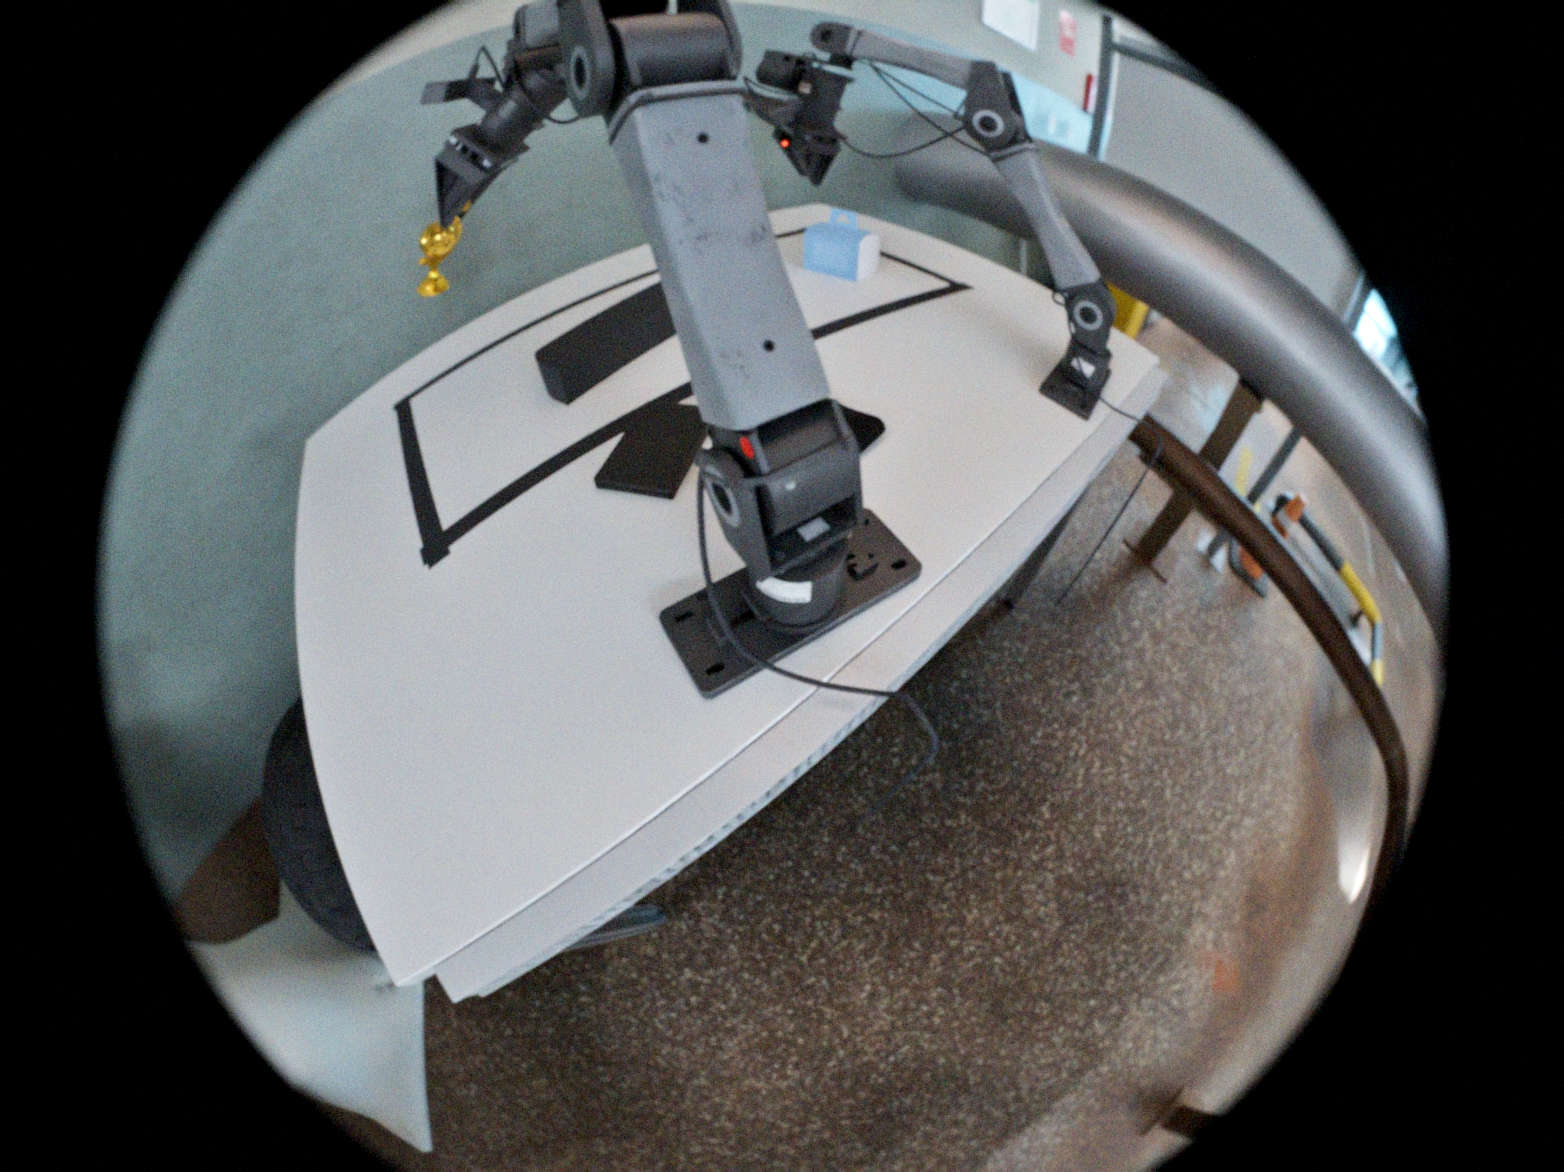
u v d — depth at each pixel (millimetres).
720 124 156
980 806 1062
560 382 490
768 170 977
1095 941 834
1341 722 979
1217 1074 433
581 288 724
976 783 1093
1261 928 691
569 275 776
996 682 1228
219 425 462
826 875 1001
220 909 657
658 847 285
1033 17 627
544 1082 677
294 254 397
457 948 233
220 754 773
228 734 789
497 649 356
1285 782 932
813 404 265
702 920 949
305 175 287
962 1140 574
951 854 1007
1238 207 583
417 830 276
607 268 772
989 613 1336
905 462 449
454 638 362
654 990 852
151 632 443
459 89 187
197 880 672
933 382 522
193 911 570
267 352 482
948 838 1028
